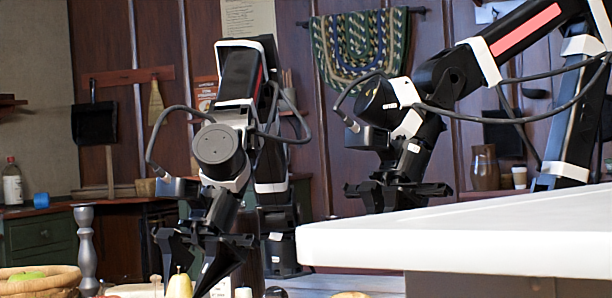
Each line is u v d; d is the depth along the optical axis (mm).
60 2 6209
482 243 573
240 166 1503
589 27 1576
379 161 5595
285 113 5560
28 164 5842
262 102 1841
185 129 6003
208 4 5932
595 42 1578
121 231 6170
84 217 1810
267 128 1658
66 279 1881
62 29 6210
